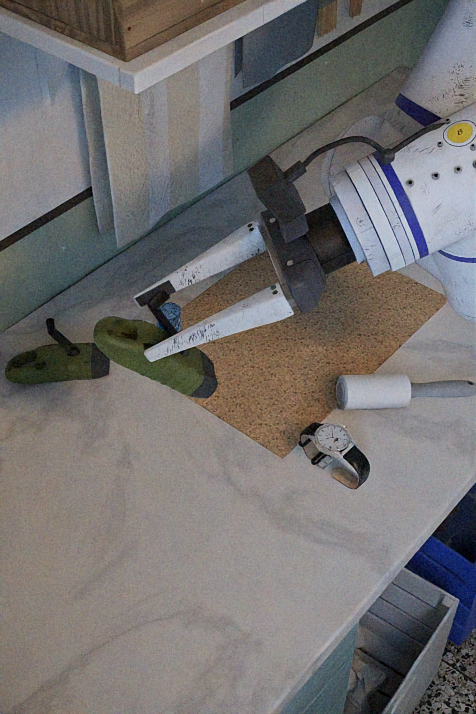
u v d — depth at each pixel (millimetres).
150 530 1074
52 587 1022
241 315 808
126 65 864
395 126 946
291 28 1398
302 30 1416
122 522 1081
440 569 1834
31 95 1154
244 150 1559
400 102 948
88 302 1346
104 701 932
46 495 1108
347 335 1293
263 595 1015
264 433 1170
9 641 977
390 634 1909
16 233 1244
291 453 1152
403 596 1801
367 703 1816
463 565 1774
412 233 791
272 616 997
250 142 1562
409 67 1869
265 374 1241
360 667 1836
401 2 1729
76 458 1147
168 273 1391
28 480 1123
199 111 1310
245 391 1220
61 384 1233
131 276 1386
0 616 997
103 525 1078
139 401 1212
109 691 939
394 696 1579
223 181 1554
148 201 1312
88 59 883
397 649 1922
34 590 1019
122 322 855
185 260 1412
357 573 1034
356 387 1159
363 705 1812
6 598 1012
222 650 970
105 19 853
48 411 1200
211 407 1201
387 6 1697
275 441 1161
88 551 1054
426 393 1194
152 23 868
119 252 1430
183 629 987
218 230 1463
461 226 797
